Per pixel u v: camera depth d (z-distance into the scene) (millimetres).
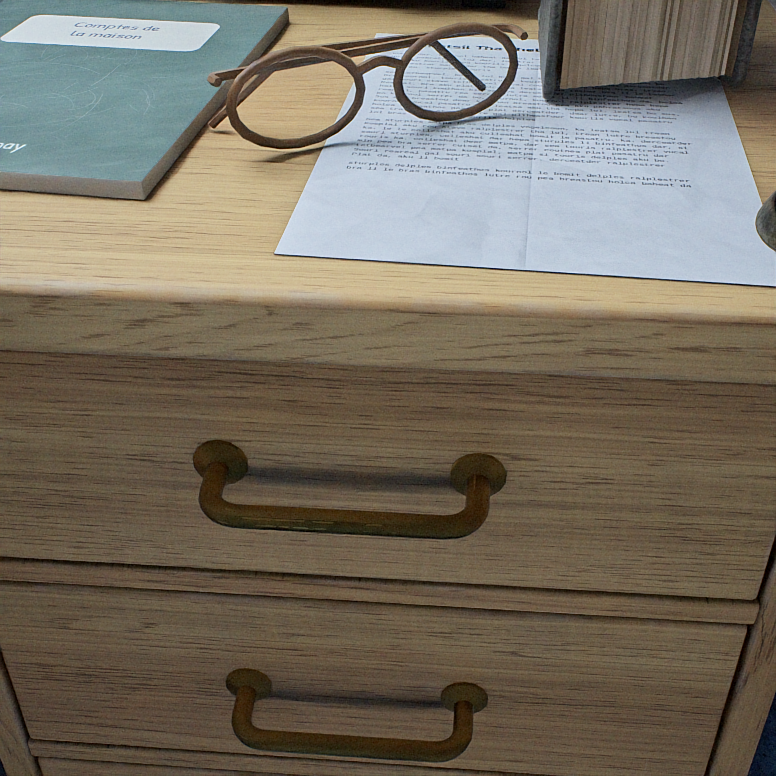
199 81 465
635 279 340
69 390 394
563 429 386
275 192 392
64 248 357
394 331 336
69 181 387
